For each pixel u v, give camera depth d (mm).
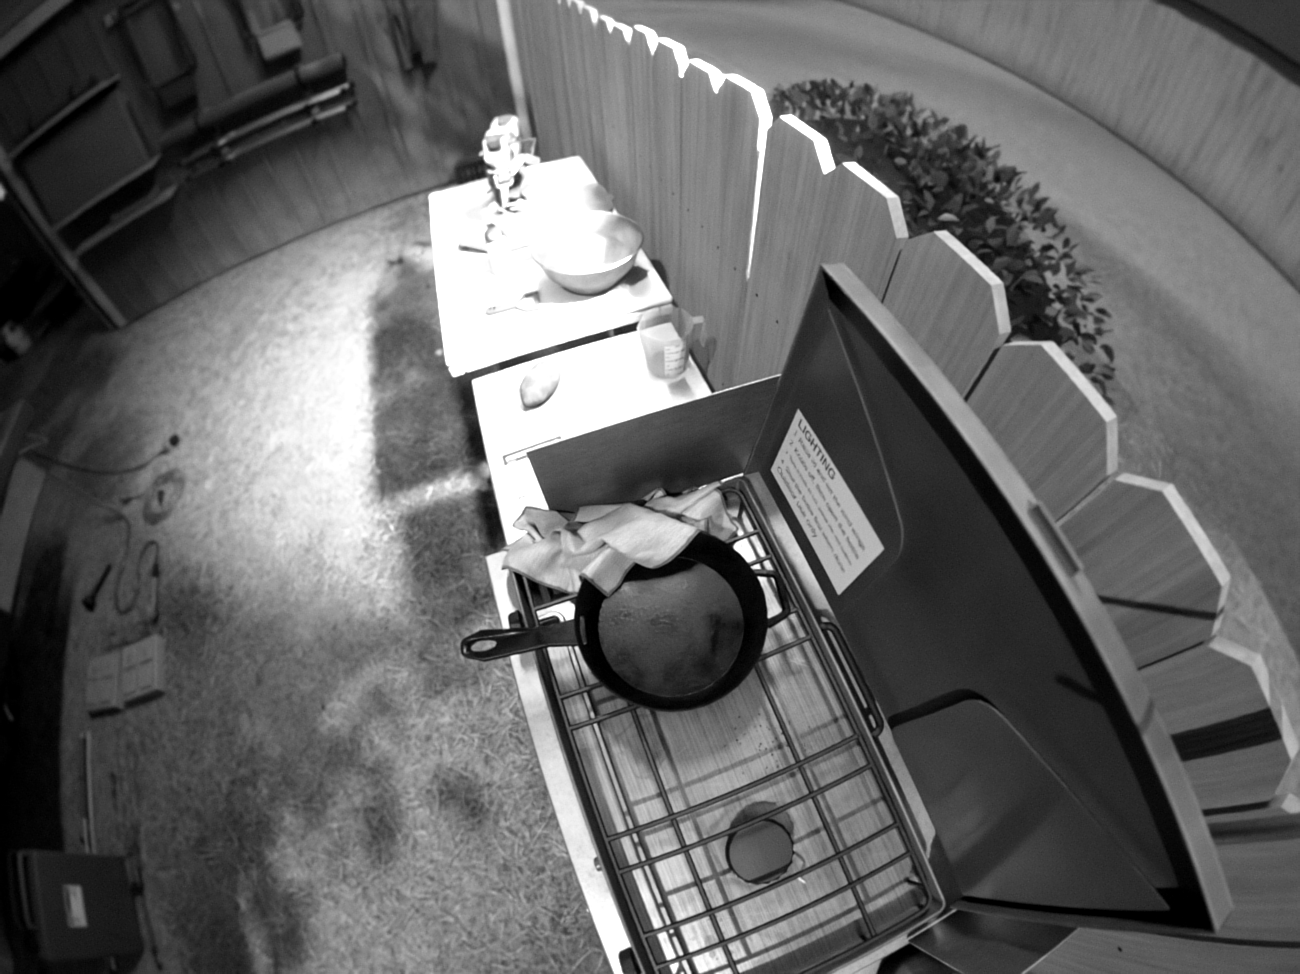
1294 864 148
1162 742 202
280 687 1337
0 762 754
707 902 416
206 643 1397
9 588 969
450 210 1280
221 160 1989
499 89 2488
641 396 939
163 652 1352
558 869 1116
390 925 1012
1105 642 236
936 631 405
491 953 992
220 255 2493
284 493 1697
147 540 1605
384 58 2072
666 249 1162
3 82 877
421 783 1222
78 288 2056
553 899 1075
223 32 1527
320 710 1309
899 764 544
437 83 2317
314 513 1659
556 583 615
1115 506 314
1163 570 279
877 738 562
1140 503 290
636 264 1100
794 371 513
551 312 1023
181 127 1717
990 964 305
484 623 1461
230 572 1539
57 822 970
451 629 1452
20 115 1087
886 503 429
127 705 1253
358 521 1640
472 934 1017
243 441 1847
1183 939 236
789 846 454
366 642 1416
